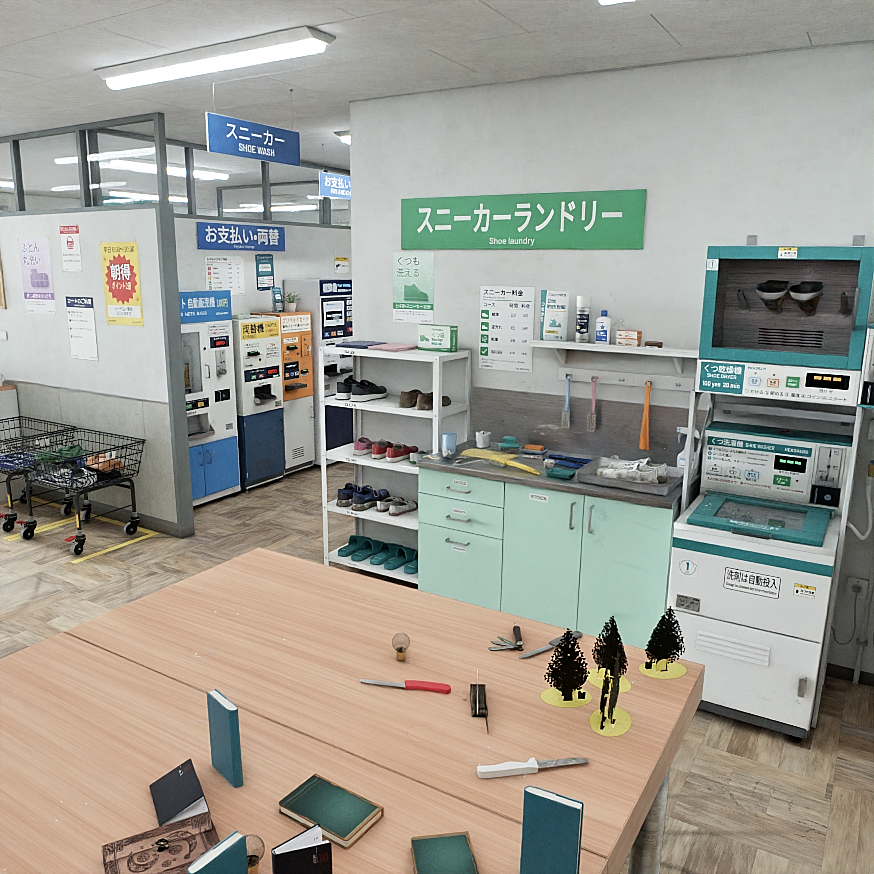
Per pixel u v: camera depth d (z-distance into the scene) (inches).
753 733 113.81
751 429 123.59
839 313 114.64
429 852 48.96
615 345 131.99
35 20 104.71
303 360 246.09
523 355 148.55
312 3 98.31
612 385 140.50
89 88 146.58
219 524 203.49
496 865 48.95
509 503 132.29
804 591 105.48
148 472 194.54
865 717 117.81
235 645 77.16
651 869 76.59
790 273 117.36
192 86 145.23
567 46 116.73
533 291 144.88
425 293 157.44
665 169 128.26
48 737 61.54
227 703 55.68
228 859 41.67
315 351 250.01
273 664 73.59
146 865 47.26
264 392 235.12
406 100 151.16
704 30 107.40
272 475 239.70
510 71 132.47
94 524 202.22
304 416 250.05
